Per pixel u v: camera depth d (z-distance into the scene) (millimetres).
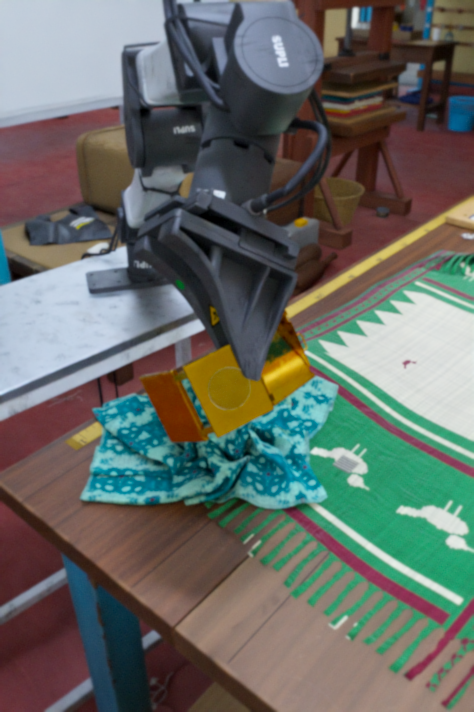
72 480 682
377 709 469
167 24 436
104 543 607
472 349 911
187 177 2166
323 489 661
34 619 1432
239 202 425
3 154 4970
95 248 2142
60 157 4875
